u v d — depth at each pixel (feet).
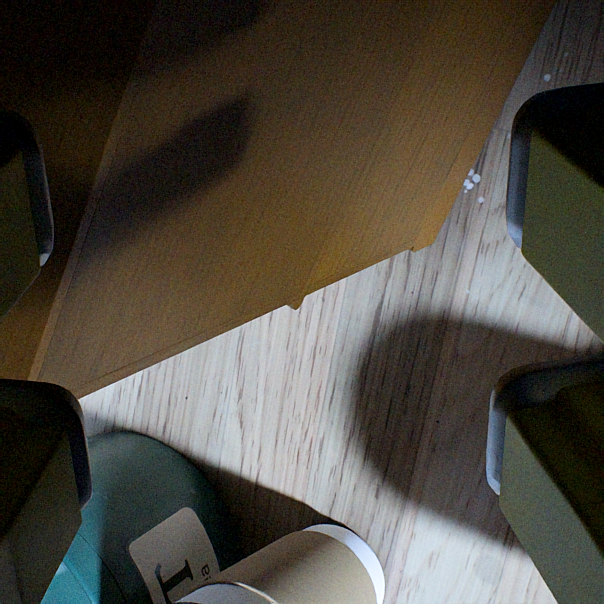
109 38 0.546
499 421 0.354
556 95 0.303
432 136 1.012
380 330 1.295
